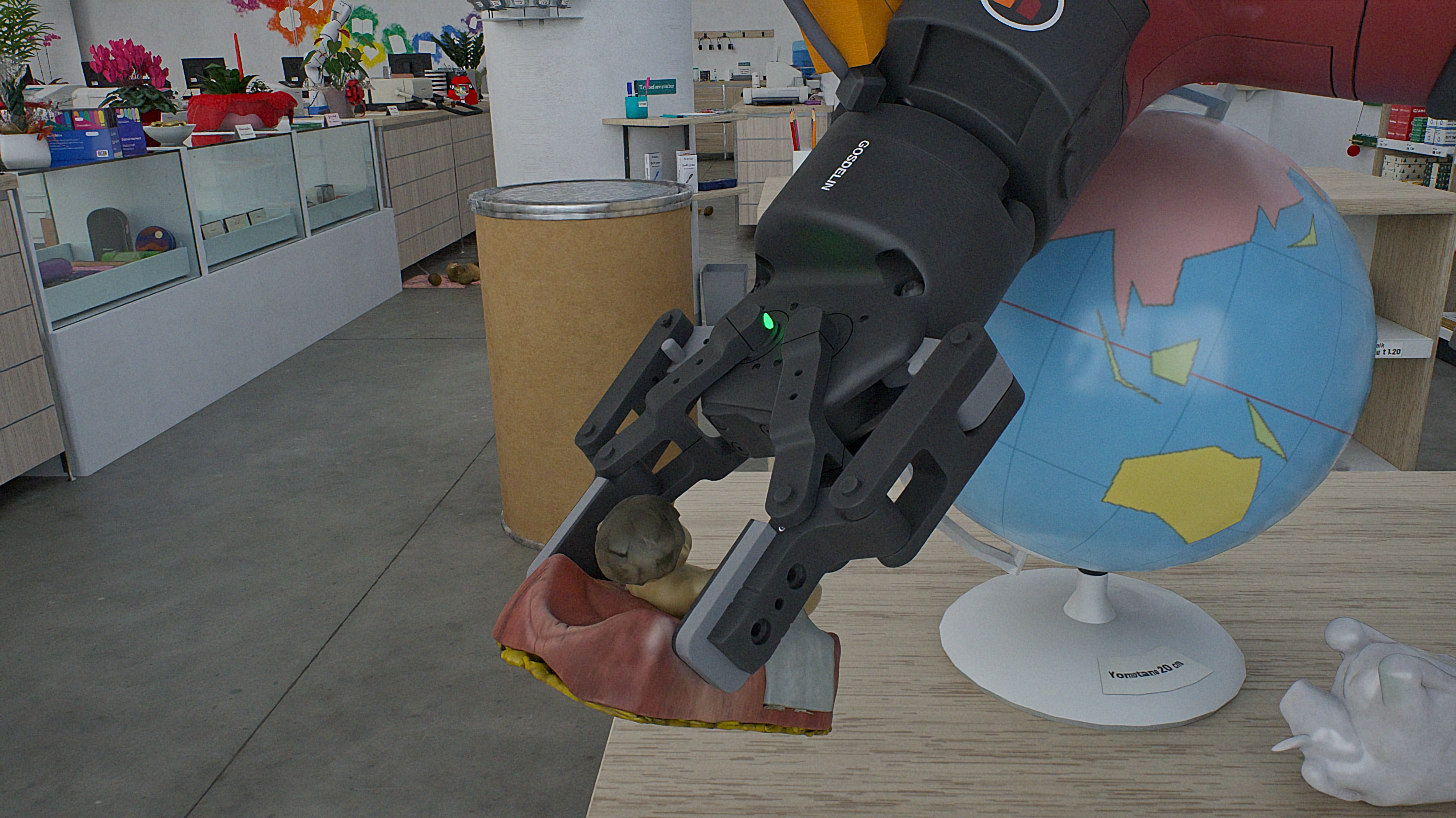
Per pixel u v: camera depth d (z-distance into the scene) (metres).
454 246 7.659
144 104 4.435
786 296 0.330
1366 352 0.408
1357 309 0.399
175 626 2.512
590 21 4.306
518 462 2.825
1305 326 0.383
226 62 13.976
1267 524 0.427
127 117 3.883
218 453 3.639
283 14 13.750
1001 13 0.289
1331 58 0.333
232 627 2.502
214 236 4.535
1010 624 0.514
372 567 2.784
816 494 0.265
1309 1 0.323
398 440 3.723
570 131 4.434
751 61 13.602
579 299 2.622
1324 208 0.408
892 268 0.304
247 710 2.176
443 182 6.977
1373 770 0.394
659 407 0.317
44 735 2.110
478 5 4.181
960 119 0.317
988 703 0.480
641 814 0.415
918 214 0.298
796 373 0.289
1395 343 2.080
